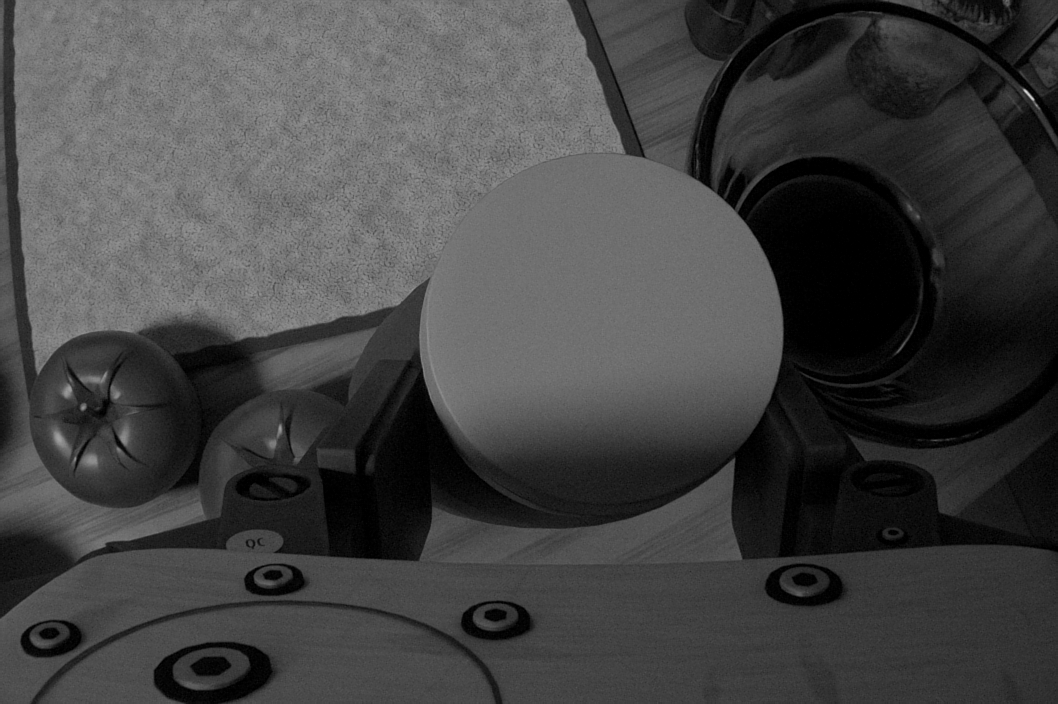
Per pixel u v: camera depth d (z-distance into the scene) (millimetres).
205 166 324
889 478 95
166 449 254
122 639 56
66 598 63
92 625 58
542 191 128
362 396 126
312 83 335
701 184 128
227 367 300
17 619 59
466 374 119
